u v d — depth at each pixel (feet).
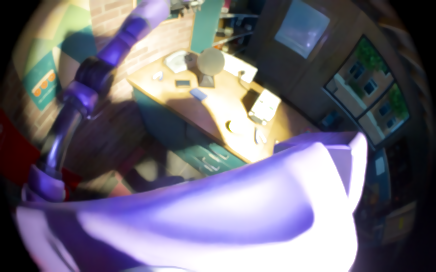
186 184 0.310
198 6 2.031
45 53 0.582
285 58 7.145
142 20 1.012
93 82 0.833
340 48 4.428
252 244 0.228
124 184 4.296
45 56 0.616
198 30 3.561
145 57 2.992
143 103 3.508
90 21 1.056
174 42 3.503
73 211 0.171
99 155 3.302
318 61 5.934
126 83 2.981
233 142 2.548
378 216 2.068
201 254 0.202
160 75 3.059
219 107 2.904
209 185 0.301
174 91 2.873
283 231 0.251
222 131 2.616
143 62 3.044
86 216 0.177
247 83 3.598
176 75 3.161
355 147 0.492
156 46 3.038
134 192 4.267
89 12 0.890
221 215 0.253
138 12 0.947
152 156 5.125
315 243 0.235
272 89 9.263
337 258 0.196
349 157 0.489
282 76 8.158
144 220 0.216
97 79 0.838
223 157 2.902
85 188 3.078
